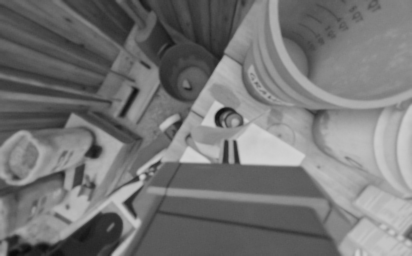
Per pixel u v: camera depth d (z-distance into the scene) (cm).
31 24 62.1
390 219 33.1
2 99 67.4
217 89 39.3
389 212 33.8
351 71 25.8
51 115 92.2
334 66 29.9
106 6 84.6
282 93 21.9
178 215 5.6
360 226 40.8
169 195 6.5
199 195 6.3
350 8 24.2
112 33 97.5
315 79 34.6
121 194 44.2
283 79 18.4
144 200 7.1
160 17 103.8
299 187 6.1
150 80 116.1
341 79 27.1
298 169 7.2
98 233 37.5
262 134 40.2
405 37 19.3
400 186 22.9
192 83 117.1
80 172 97.8
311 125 39.7
